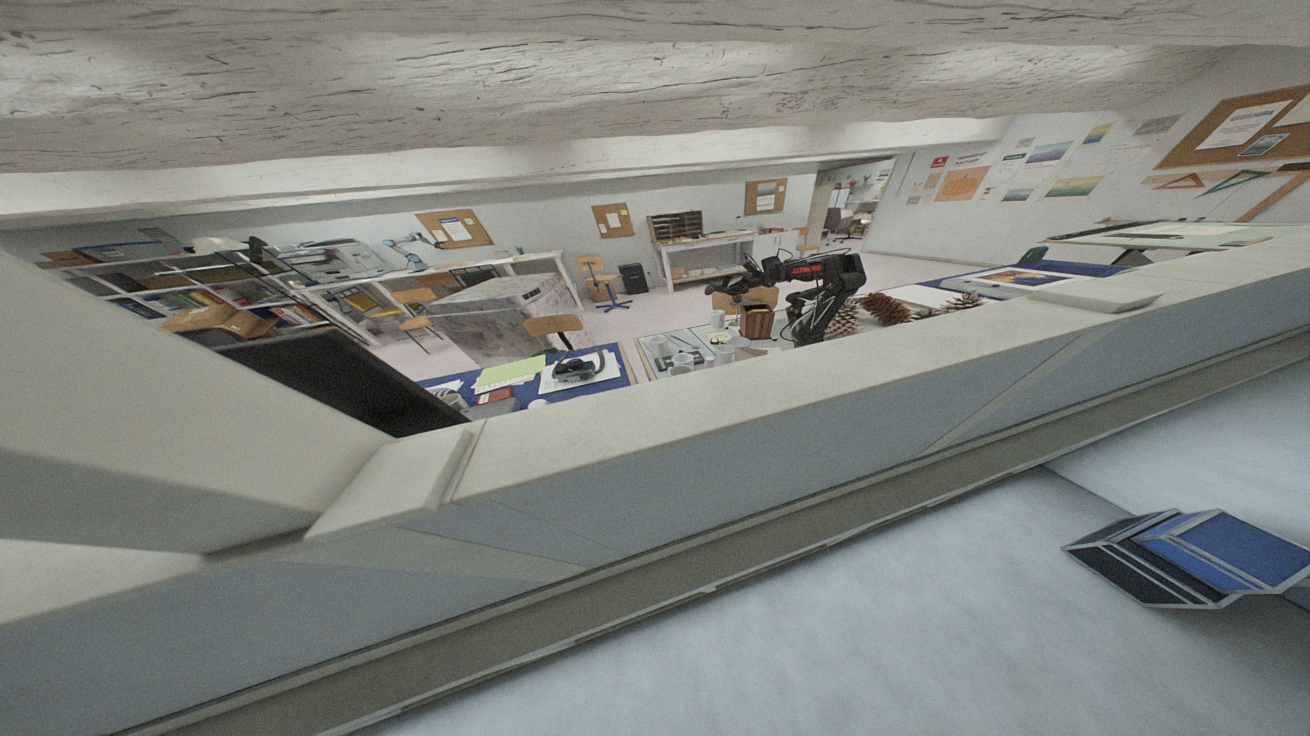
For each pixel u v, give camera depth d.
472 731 2.328
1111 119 2.500
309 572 0.421
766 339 1.121
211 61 0.917
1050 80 1.832
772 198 3.946
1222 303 0.827
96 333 0.228
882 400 0.594
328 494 0.334
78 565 0.318
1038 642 2.461
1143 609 2.578
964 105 1.896
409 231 3.070
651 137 2.240
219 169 1.745
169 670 0.544
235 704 0.848
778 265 0.903
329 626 0.627
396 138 1.284
